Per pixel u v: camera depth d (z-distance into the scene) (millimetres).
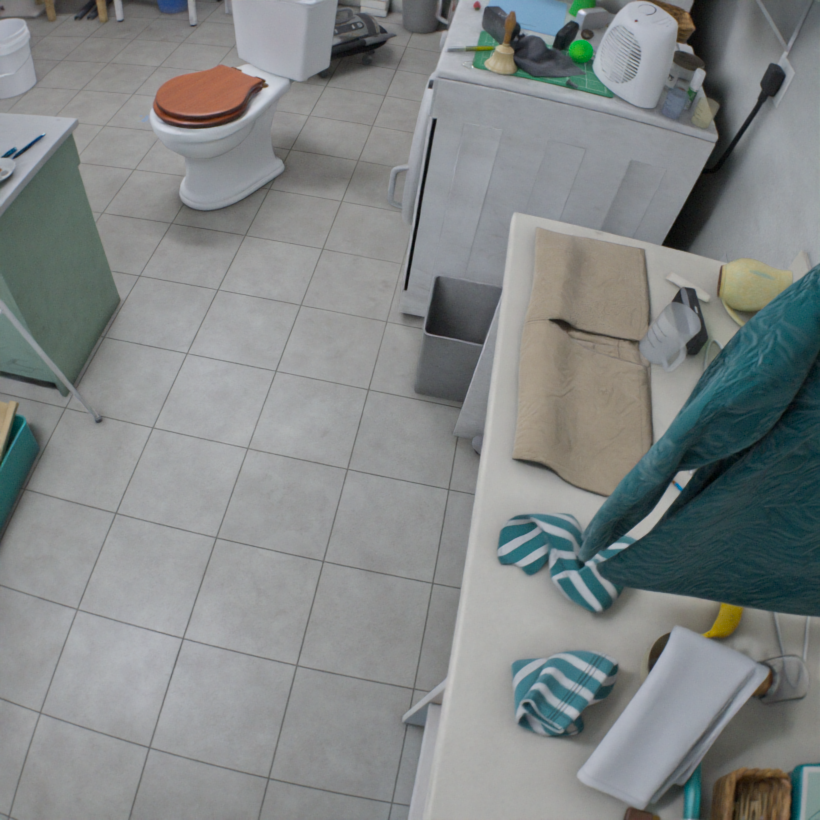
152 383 2067
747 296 1165
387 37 3204
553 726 743
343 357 2201
